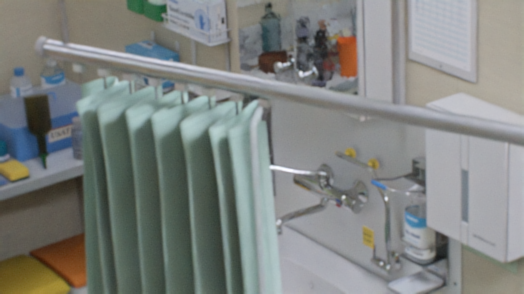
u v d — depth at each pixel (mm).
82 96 2167
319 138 4190
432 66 3699
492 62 3529
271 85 1962
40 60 5323
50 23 5303
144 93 2132
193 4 4405
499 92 3538
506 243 3529
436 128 1845
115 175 2128
